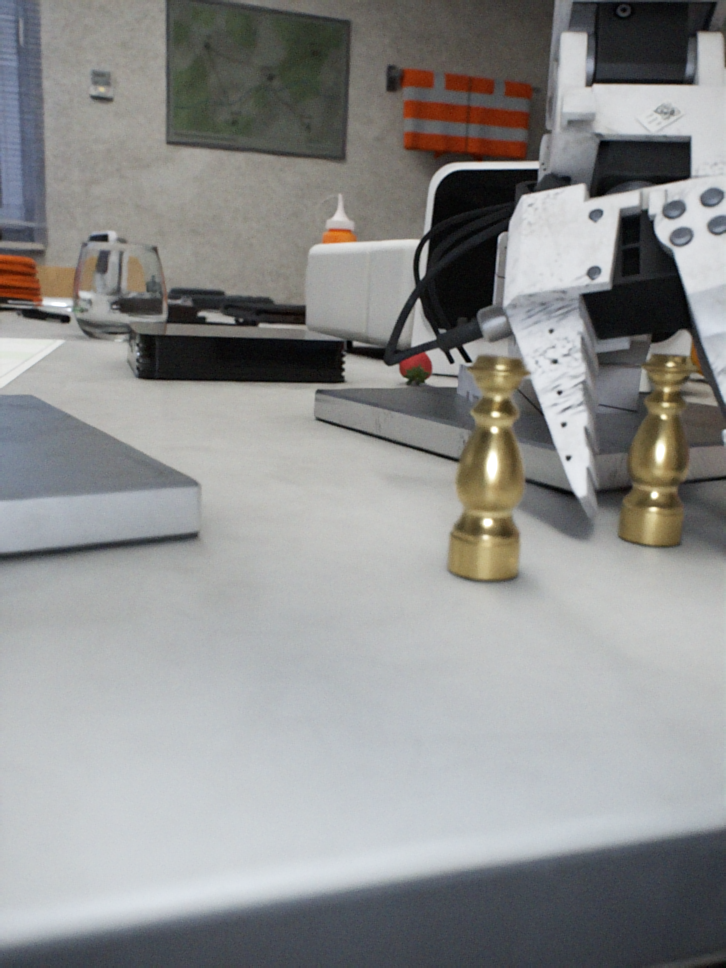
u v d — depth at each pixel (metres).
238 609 0.183
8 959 0.093
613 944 0.118
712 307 0.240
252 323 1.329
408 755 0.129
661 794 0.123
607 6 0.302
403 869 0.107
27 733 0.130
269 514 0.259
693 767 0.130
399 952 0.108
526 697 0.150
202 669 0.154
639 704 0.149
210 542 0.229
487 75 3.885
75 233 3.528
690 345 0.634
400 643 0.170
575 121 0.282
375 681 0.153
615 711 0.146
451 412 0.383
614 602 0.199
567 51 0.299
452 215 0.697
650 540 0.245
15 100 3.469
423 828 0.112
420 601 0.193
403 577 0.209
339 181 3.792
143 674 0.151
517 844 0.112
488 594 0.200
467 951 0.111
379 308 0.823
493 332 0.285
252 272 3.764
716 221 0.244
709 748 0.136
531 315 0.270
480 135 3.800
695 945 0.123
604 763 0.130
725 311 0.240
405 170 3.866
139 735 0.131
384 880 0.106
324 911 0.104
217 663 0.157
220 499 0.274
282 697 0.145
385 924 0.107
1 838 0.106
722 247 0.242
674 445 0.241
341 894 0.104
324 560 0.219
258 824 0.111
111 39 3.422
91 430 0.294
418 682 0.153
